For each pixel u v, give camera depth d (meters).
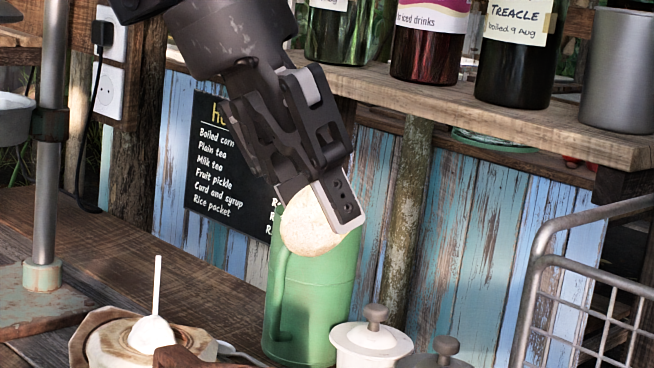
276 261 0.953
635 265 4.491
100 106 1.485
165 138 3.414
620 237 4.973
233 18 0.523
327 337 1.020
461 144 2.467
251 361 1.006
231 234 3.196
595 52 0.754
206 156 3.233
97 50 1.440
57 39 1.037
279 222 1.002
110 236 1.389
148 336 0.839
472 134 2.456
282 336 0.988
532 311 0.461
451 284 2.541
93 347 0.834
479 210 2.452
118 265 1.273
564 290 2.294
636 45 0.729
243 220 3.124
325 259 0.988
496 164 2.400
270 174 0.597
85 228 1.412
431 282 2.591
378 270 2.728
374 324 0.965
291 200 0.572
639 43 0.728
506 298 2.426
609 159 0.702
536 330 0.460
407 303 2.662
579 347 0.444
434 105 0.815
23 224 1.394
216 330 1.101
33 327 1.019
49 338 1.023
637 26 0.725
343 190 0.540
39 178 1.078
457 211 2.503
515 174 2.362
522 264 2.373
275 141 0.544
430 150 2.548
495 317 2.449
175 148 3.377
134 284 1.212
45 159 1.071
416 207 2.498
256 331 1.113
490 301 2.455
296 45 6.292
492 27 0.811
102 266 1.262
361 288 2.784
